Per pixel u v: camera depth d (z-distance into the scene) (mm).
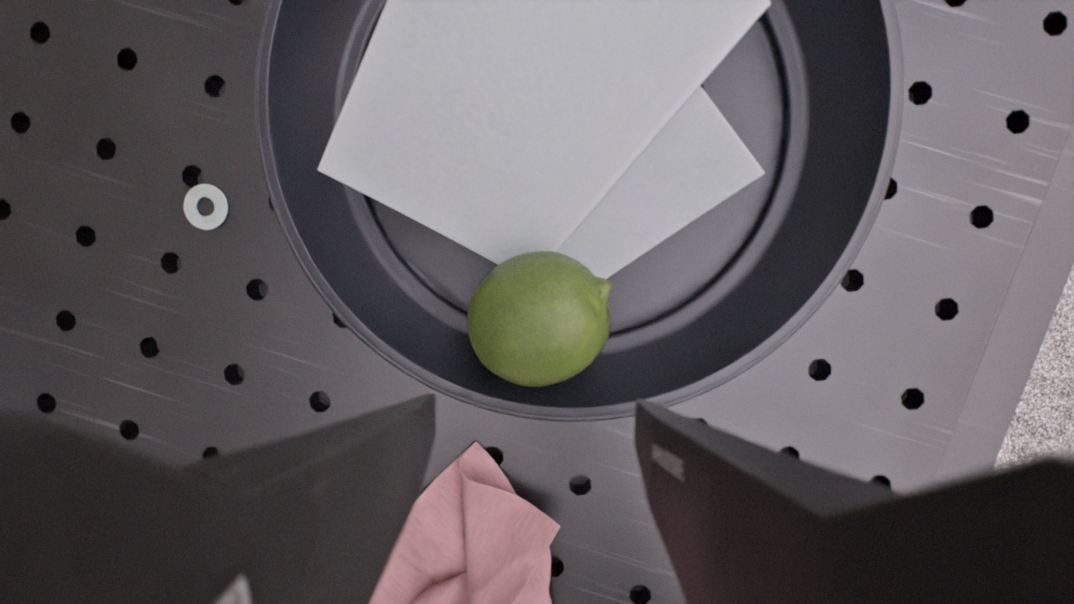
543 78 176
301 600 55
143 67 250
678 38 168
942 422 243
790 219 229
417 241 245
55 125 254
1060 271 239
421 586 260
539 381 195
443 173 200
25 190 257
